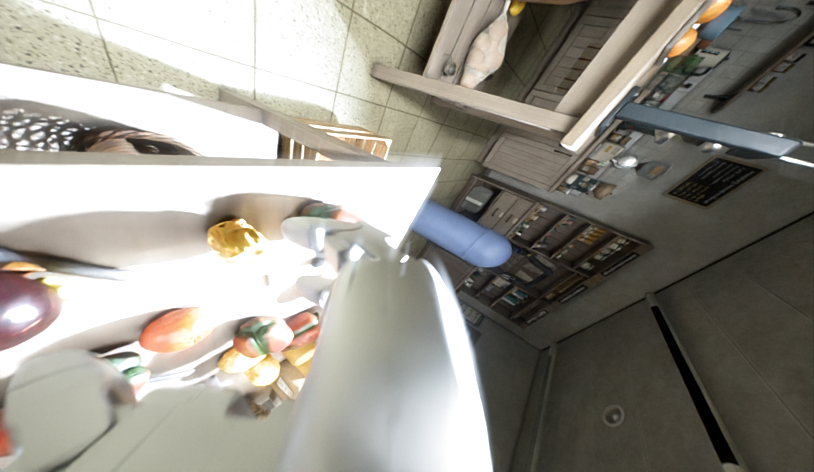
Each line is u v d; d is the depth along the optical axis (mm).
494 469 2171
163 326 233
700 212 2190
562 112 714
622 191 2439
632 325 2462
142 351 272
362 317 56
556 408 2369
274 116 596
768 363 1325
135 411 55
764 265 1823
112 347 241
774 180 1903
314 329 469
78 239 162
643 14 566
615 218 2550
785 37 1661
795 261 1660
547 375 2654
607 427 1778
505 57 1609
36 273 159
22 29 444
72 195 145
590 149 1974
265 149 693
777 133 660
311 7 713
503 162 2412
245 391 607
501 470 2179
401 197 451
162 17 542
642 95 1708
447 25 808
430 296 64
